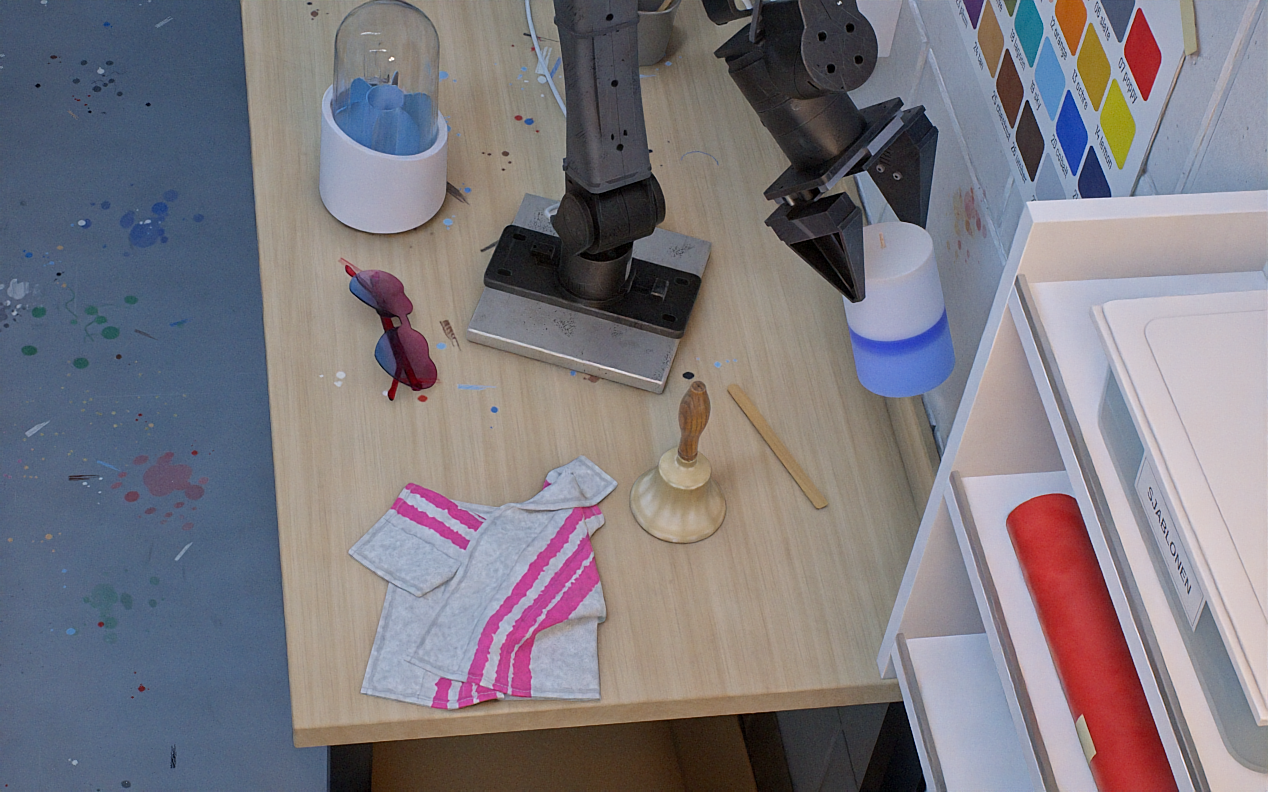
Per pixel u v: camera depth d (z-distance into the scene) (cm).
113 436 313.2
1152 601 117.1
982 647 157.8
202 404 317.8
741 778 254.2
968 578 153.3
